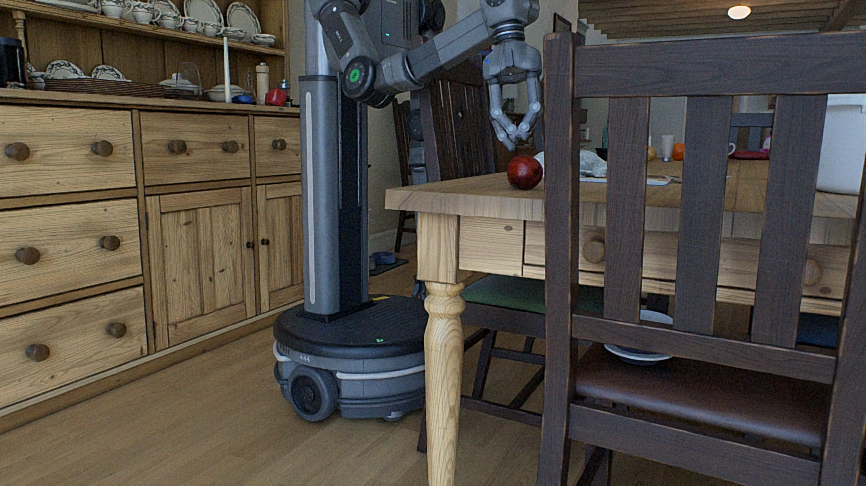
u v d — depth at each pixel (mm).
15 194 1698
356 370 1743
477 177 1462
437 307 1176
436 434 1230
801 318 1330
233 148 2347
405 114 4543
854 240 713
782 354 788
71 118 1820
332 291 1953
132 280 2054
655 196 1070
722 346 824
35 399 1799
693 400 920
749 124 2983
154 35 2473
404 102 4358
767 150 4814
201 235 2305
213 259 2385
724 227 884
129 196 2016
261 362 2286
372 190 4230
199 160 2264
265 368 2229
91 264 1920
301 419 1840
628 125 806
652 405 932
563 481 974
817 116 699
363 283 2085
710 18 8869
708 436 865
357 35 1473
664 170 1886
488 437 1749
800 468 811
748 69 714
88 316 1927
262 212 2590
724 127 750
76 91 1904
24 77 1779
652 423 902
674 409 917
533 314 1447
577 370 1033
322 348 1737
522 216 1021
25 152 1667
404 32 1804
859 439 762
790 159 725
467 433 1770
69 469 1552
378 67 1396
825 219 828
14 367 1739
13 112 1674
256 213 2555
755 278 922
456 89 1656
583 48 801
